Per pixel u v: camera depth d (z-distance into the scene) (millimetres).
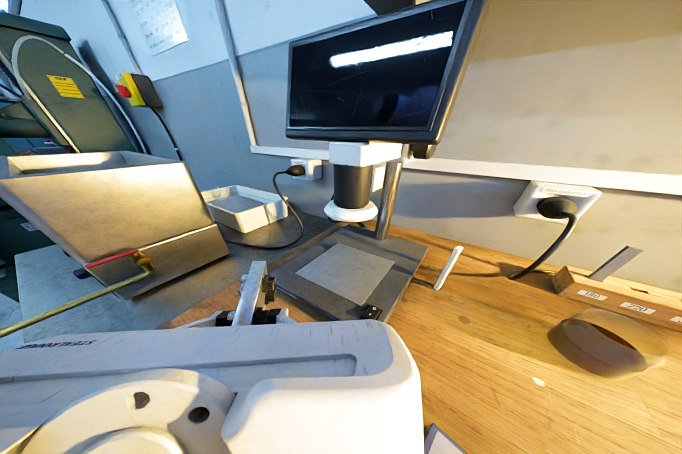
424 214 485
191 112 803
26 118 984
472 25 124
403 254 376
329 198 632
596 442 160
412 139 161
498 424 169
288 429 56
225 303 285
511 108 312
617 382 199
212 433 61
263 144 669
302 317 265
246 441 55
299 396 59
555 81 275
